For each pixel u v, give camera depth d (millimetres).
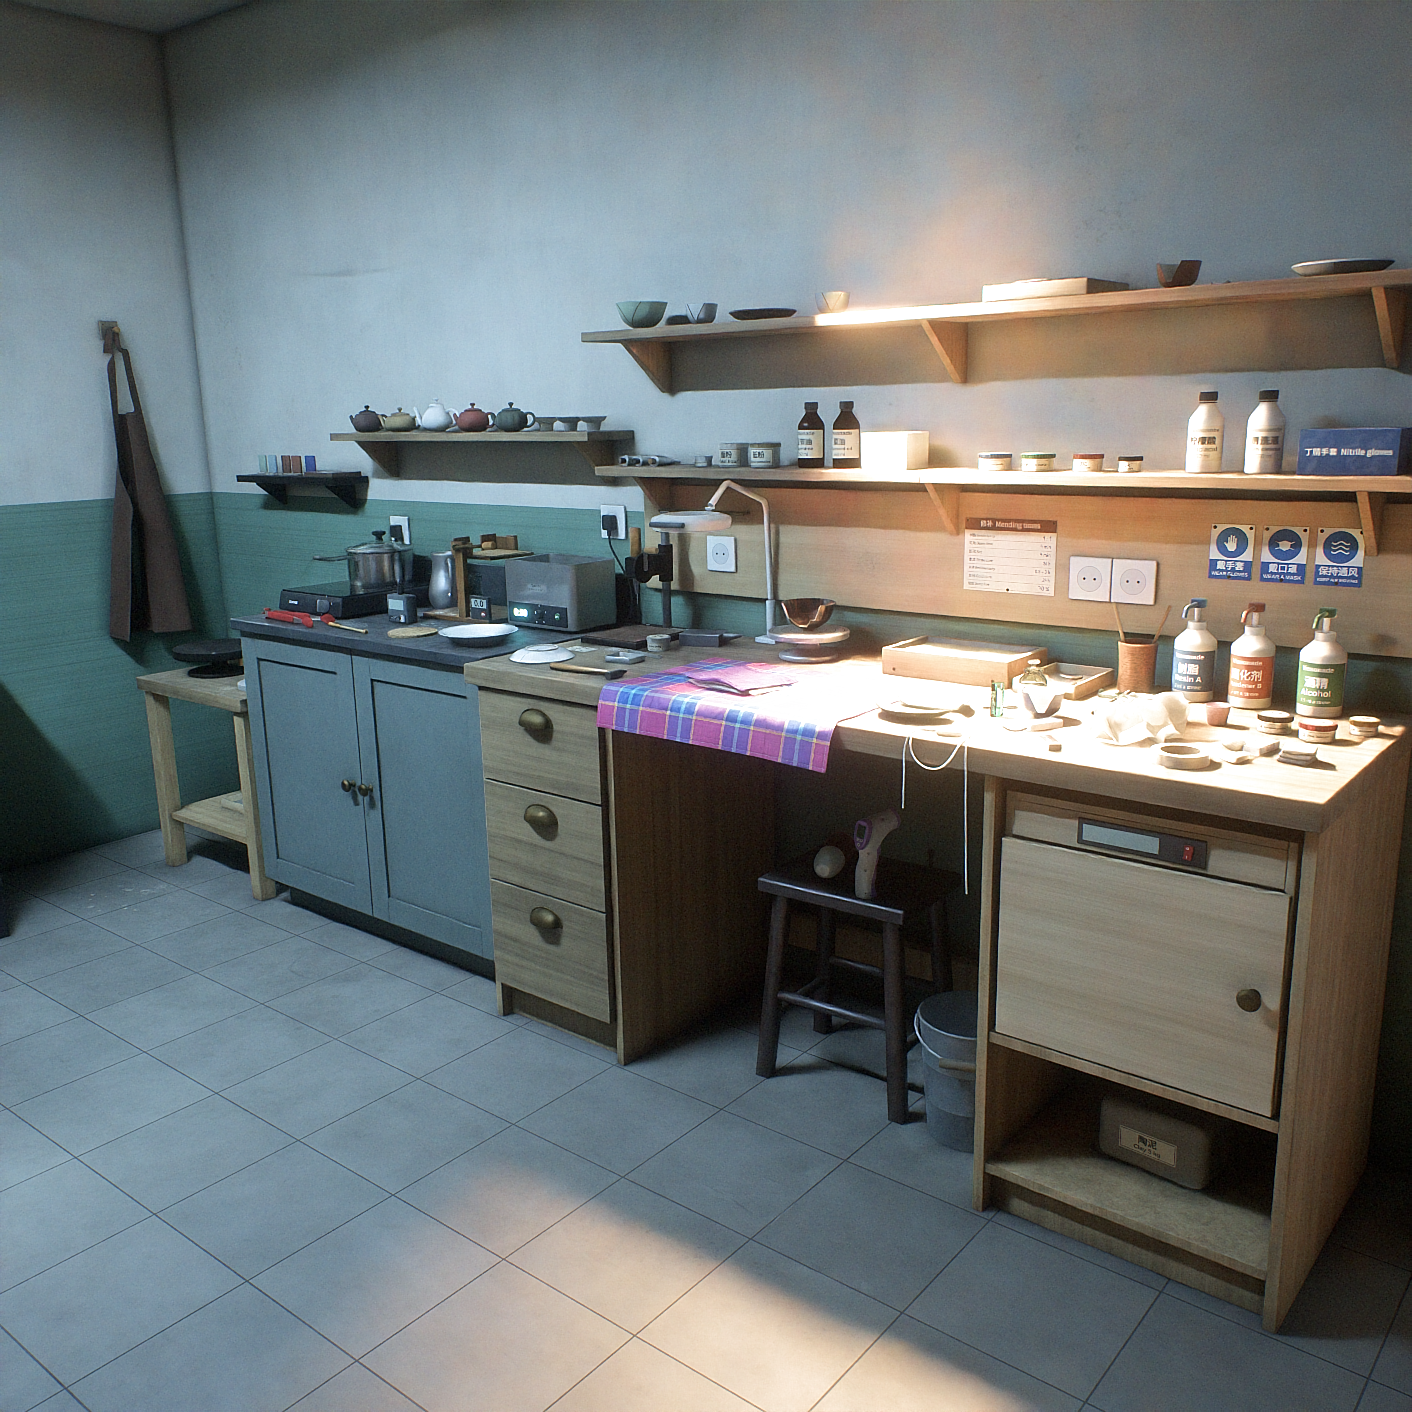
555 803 2784
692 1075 2786
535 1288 2127
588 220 3202
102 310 4162
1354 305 2176
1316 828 1778
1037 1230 2246
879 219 2699
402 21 3482
